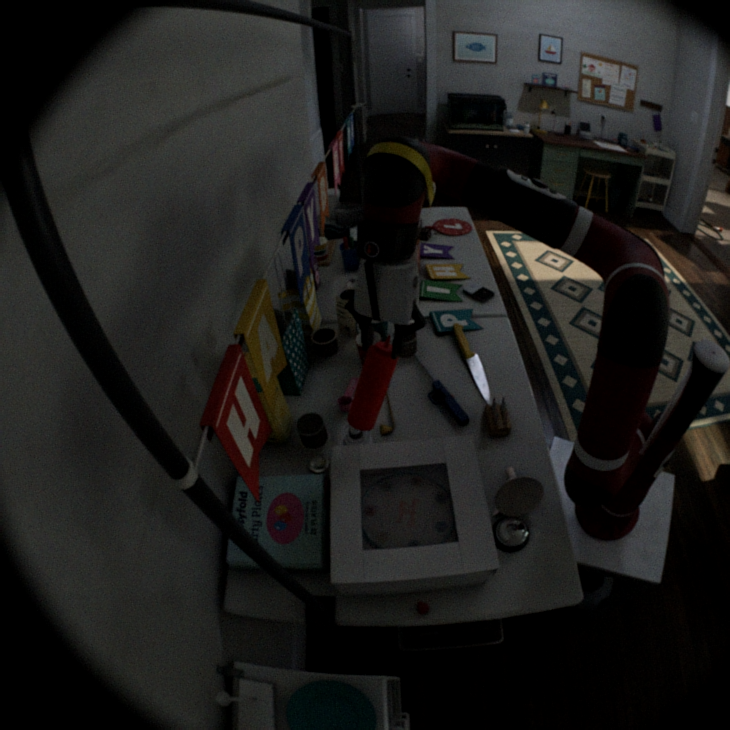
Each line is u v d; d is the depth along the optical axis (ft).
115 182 1.442
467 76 10.487
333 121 24.294
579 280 9.175
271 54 3.408
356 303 2.173
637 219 12.264
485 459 3.055
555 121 11.494
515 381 3.629
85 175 1.201
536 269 9.492
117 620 1.187
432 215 6.190
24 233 0.392
